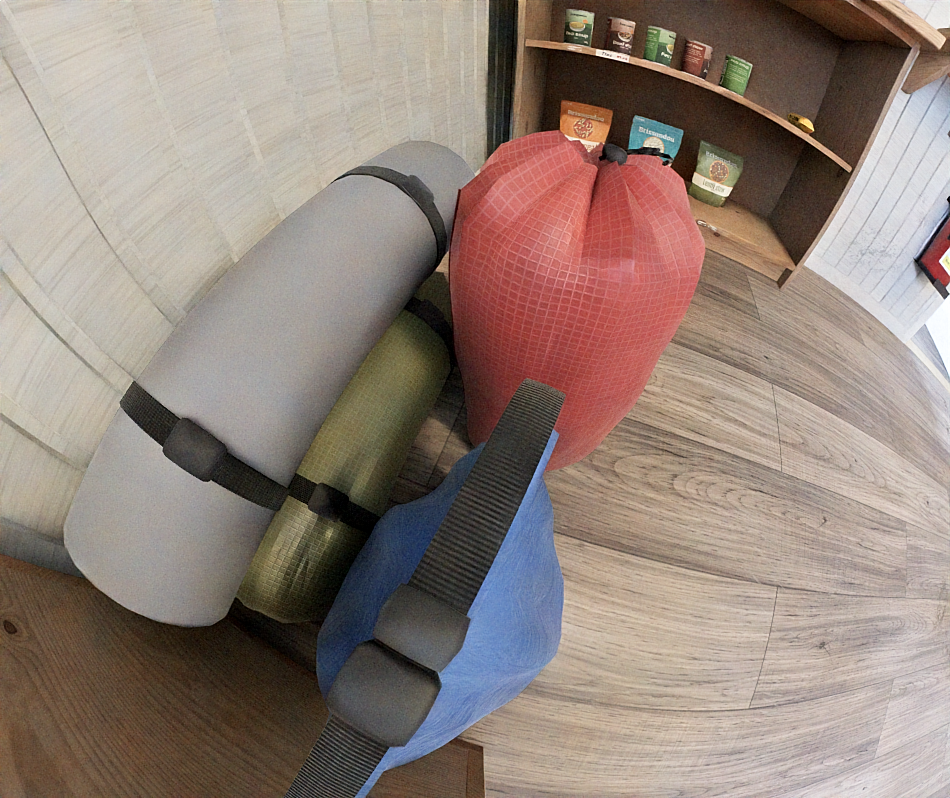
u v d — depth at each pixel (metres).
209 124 0.174
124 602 0.101
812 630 0.292
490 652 0.127
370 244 0.247
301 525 0.268
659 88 0.606
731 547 0.389
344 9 0.199
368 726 0.060
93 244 0.127
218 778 0.068
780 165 0.595
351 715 0.061
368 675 0.067
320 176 0.351
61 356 0.127
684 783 0.203
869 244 0.559
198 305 0.189
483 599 0.124
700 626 0.337
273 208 0.309
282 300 0.199
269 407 0.189
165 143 0.148
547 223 0.160
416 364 0.376
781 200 0.673
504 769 0.255
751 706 0.252
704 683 0.292
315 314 0.215
